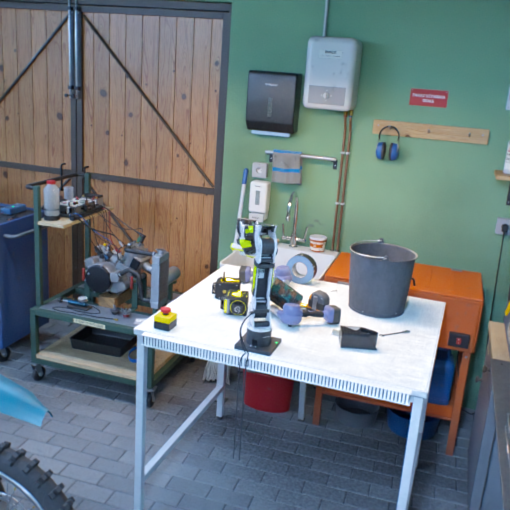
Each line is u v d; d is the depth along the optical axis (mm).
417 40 3454
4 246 3788
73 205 3721
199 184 4179
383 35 3500
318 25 3591
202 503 2877
